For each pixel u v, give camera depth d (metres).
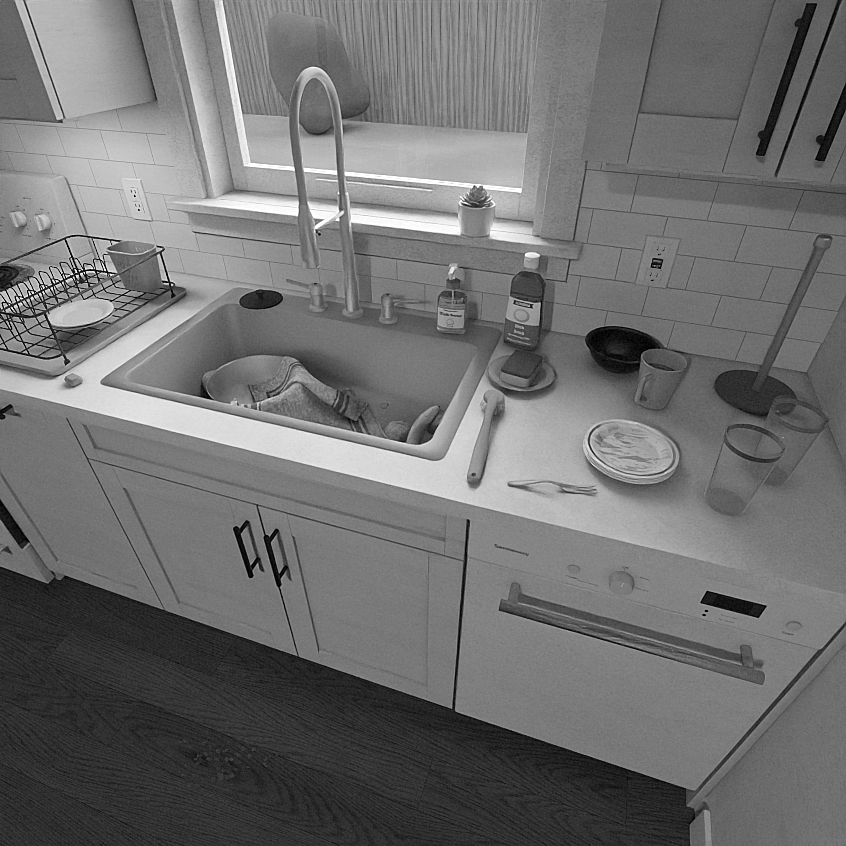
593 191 1.141
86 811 1.317
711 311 1.209
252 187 1.488
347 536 1.110
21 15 0.994
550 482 0.916
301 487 1.075
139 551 1.457
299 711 1.513
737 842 1.071
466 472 0.955
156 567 1.482
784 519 0.873
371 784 1.373
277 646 1.534
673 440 1.028
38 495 1.472
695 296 1.201
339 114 1.130
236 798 1.344
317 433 1.034
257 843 1.272
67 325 1.245
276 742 1.448
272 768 1.399
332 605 1.313
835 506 0.896
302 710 1.515
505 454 0.993
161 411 1.086
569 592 0.985
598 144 0.825
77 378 1.151
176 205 1.426
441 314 1.300
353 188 1.399
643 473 0.918
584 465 0.971
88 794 1.345
